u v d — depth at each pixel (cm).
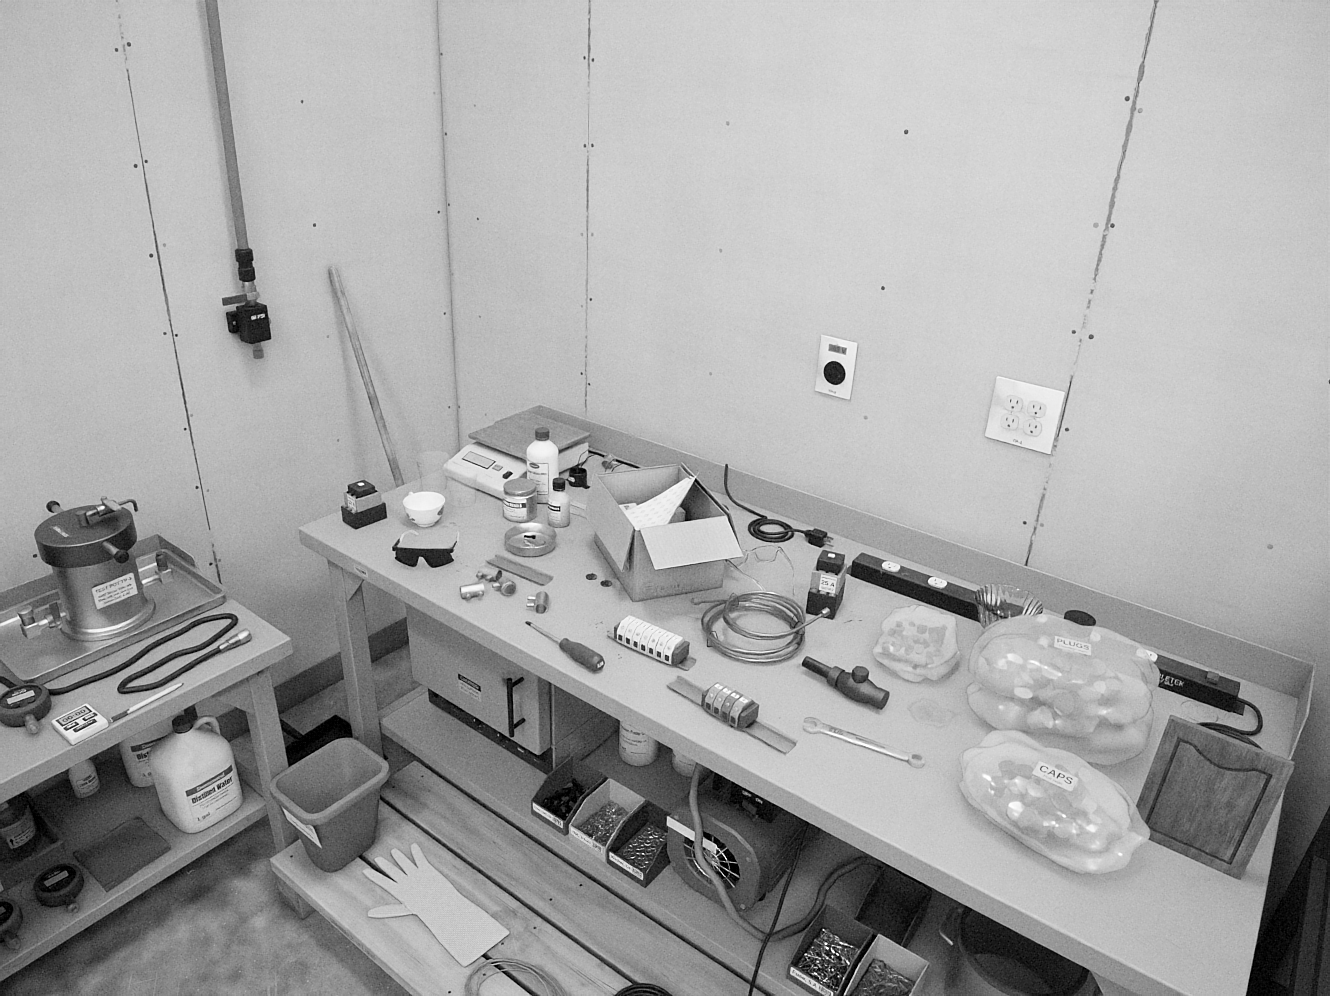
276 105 211.3
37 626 179.5
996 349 179.5
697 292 218.2
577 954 183.8
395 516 203.6
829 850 192.7
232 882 211.4
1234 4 137.6
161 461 215.0
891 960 165.6
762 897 179.8
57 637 184.8
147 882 188.0
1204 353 157.1
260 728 194.3
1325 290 143.1
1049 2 153.3
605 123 217.9
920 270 183.5
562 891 197.8
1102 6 148.8
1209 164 147.2
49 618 181.6
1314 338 146.2
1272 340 150.1
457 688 209.5
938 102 170.3
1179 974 106.5
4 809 185.9
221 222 209.5
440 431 285.1
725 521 174.0
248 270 211.9
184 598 200.2
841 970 165.1
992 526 192.4
